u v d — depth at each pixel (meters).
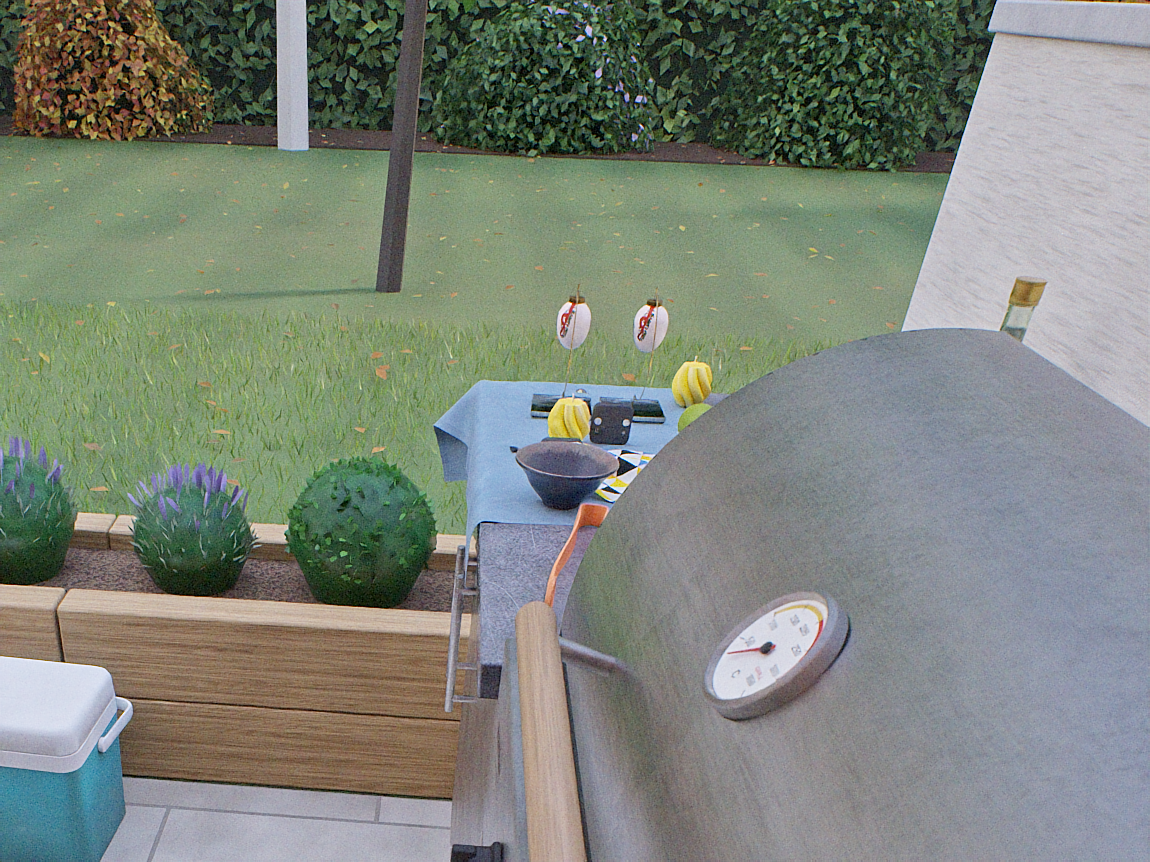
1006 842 0.406
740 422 0.801
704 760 0.586
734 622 0.635
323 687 2.245
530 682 0.697
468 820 1.489
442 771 2.347
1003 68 1.454
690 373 1.622
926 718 0.476
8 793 2.050
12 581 2.349
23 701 2.022
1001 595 0.508
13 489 2.219
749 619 0.605
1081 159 1.254
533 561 1.206
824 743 0.511
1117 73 1.197
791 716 0.542
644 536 0.812
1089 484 0.562
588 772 0.766
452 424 1.776
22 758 1.989
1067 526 0.533
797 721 0.536
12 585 2.264
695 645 0.658
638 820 0.633
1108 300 1.182
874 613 0.549
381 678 2.219
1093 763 0.410
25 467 2.284
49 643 2.240
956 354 0.751
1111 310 1.175
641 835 0.622
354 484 2.182
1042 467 0.587
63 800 2.039
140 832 2.277
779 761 0.529
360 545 2.170
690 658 0.655
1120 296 1.161
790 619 0.579
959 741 0.455
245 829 2.294
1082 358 1.222
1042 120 1.345
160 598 2.233
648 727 0.667
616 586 0.821
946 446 0.637
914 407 0.692
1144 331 1.116
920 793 0.449
